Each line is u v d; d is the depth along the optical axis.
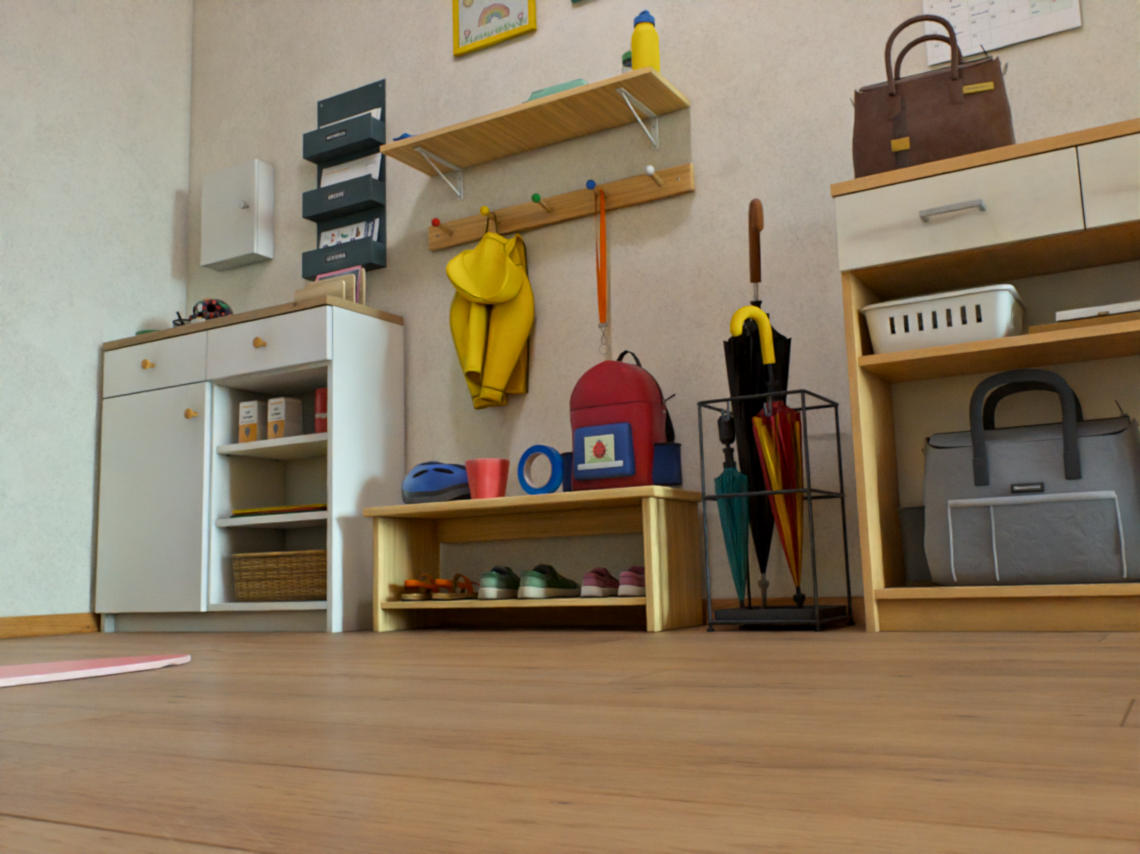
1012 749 0.689
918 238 1.961
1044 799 0.542
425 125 3.011
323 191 3.099
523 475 2.422
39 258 3.027
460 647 1.882
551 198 2.734
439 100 2.994
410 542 2.673
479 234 2.842
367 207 3.063
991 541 1.907
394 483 2.845
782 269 2.408
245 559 2.803
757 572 2.359
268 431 2.875
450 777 0.653
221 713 1.019
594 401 2.371
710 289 2.495
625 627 2.394
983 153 1.916
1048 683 1.049
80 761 0.759
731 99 2.523
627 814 0.538
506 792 0.603
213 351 2.893
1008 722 0.804
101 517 3.060
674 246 2.557
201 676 1.444
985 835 0.475
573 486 2.396
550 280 2.732
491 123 2.633
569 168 2.740
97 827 0.546
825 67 2.410
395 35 3.110
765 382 2.131
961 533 1.939
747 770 0.645
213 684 1.322
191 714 1.018
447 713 0.964
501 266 2.729
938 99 2.033
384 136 3.077
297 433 2.877
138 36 3.405
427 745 0.782
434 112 2.999
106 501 3.056
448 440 2.843
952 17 2.264
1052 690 0.992
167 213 3.433
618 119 2.633
